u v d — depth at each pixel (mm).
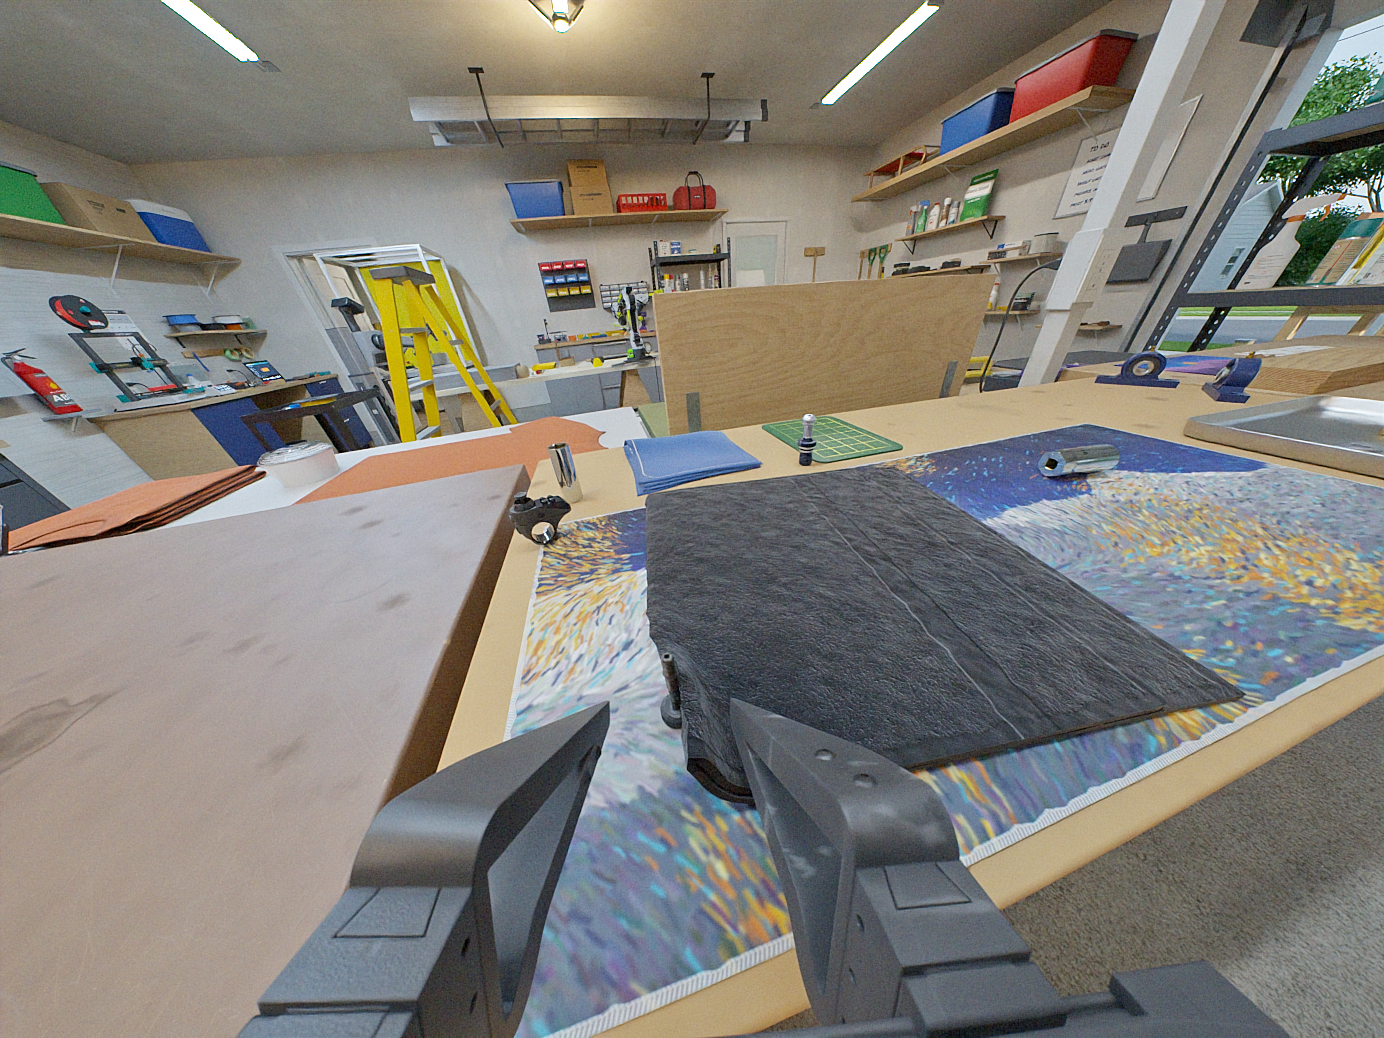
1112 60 1974
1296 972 552
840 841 58
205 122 2321
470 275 3634
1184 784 126
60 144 2279
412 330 1817
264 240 3088
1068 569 229
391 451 1011
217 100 2142
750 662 182
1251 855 677
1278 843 687
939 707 153
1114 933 614
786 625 201
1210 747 135
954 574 224
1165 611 193
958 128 2713
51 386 1990
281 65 1952
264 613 261
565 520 348
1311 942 576
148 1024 96
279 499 755
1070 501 301
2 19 1476
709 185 3518
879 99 2951
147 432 2326
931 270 3544
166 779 158
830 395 831
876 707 156
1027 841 118
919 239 3638
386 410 2213
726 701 164
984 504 308
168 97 2058
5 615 287
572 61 2218
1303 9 1441
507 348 4086
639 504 364
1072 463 322
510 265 3678
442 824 53
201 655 228
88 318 2056
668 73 2426
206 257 2860
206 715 187
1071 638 175
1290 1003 528
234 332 3083
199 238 2813
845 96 2877
